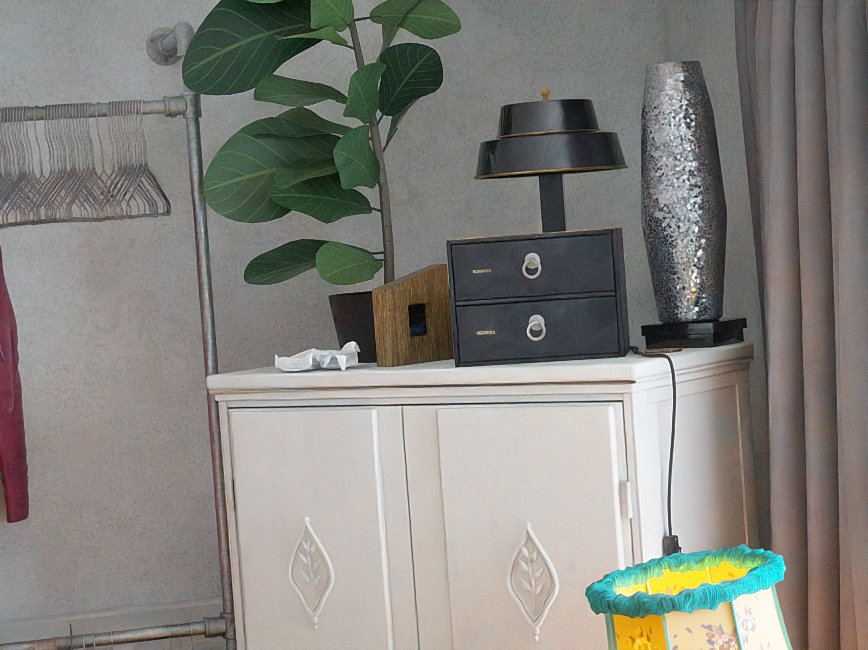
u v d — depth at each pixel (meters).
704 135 3.954
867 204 3.612
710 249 3.957
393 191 4.820
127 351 4.690
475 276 3.870
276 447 4.100
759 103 3.839
